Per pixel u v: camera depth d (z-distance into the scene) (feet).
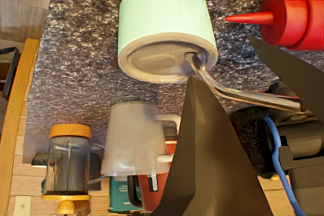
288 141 0.910
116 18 0.625
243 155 0.311
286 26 0.472
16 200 3.413
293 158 0.905
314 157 0.877
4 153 3.596
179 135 0.285
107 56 0.801
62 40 0.702
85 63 0.838
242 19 0.523
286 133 0.936
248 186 0.286
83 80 0.964
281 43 0.522
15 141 3.766
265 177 1.287
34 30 4.449
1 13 3.888
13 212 3.338
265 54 0.243
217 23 0.665
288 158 0.877
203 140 0.269
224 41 0.751
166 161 1.064
